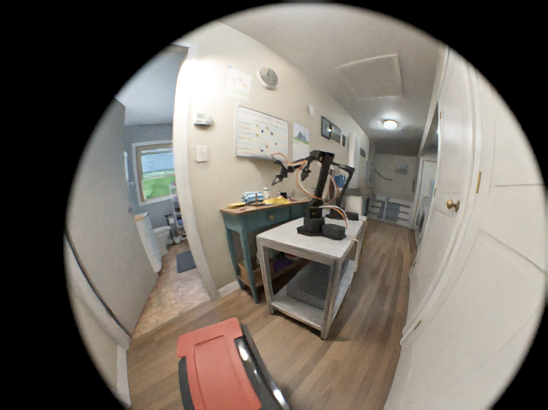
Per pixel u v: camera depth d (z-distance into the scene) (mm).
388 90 1085
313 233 768
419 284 955
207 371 243
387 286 1328
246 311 1020
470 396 89
